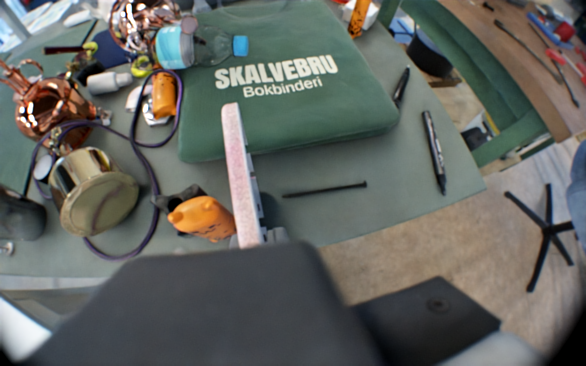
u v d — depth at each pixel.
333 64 0.292
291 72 0.285
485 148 0.399
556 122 0.212
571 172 0.612
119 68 0.337
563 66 0.291
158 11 0.250
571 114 0.209
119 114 0.289
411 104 0.314
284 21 0.341
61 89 0.216
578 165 0.584
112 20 0.263
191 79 0.265
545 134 0.312
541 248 0.864
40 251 0.190
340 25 0.333
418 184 0.254
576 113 0.213
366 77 0.276
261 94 0.263
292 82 0.277
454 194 0.248
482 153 0.409
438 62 1.237
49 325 0.143
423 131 0.291
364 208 0.239
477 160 0.426
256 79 0.275
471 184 0.255
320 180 0.253
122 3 0.239
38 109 0.191
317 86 0.271
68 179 0.151
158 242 0.213
